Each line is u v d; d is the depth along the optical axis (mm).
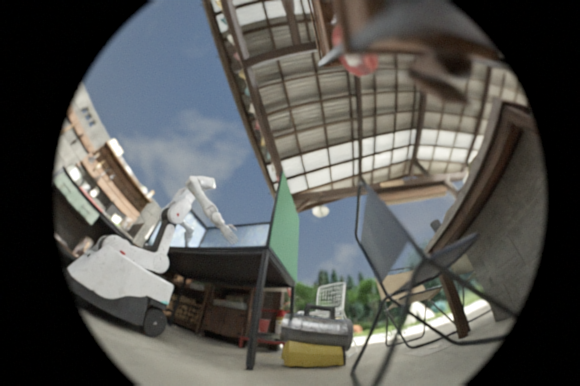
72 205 671
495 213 521
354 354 1038
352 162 3464
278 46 1802
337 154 3301
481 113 2040
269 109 2435
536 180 250
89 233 1031
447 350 395
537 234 243
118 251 552
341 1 207
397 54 283
